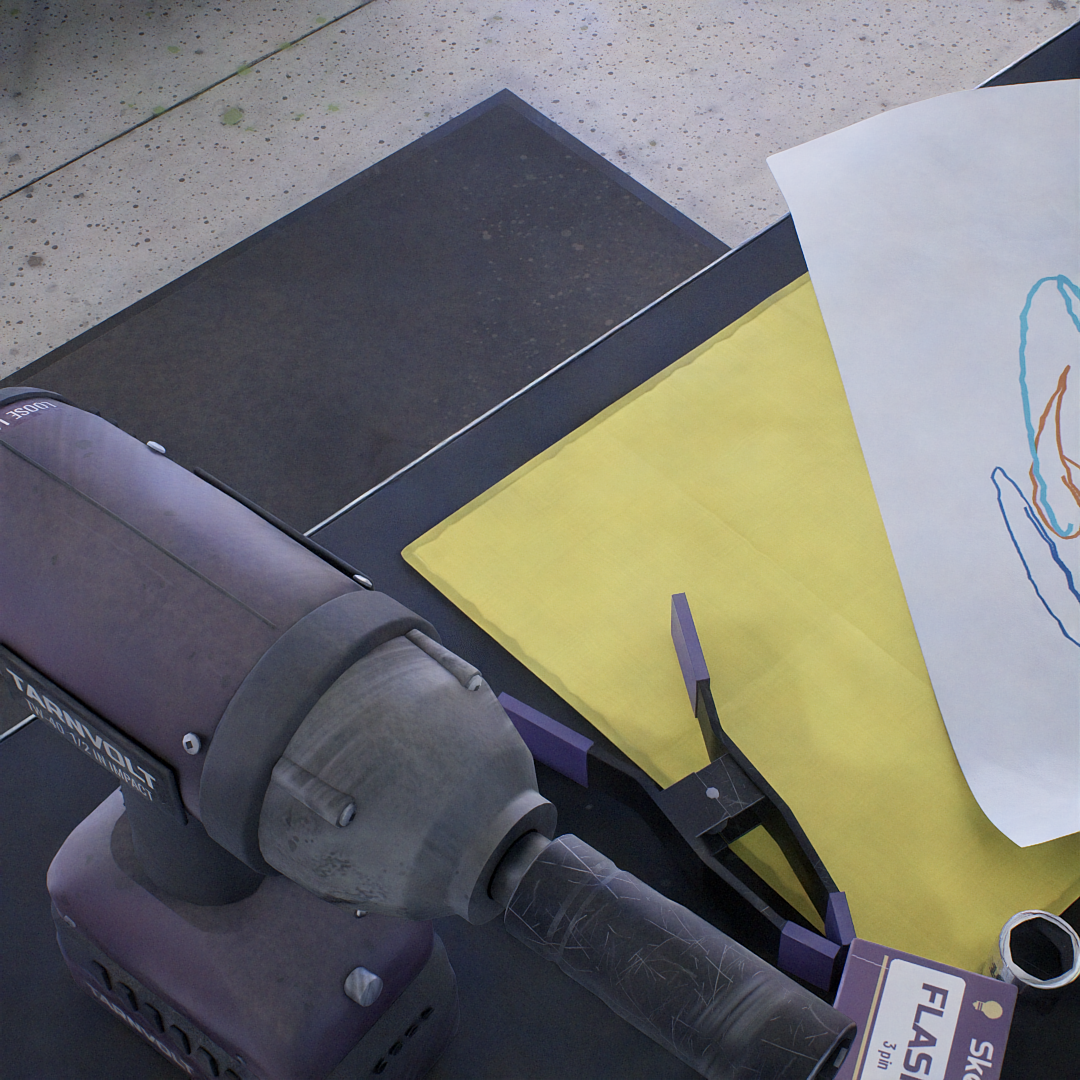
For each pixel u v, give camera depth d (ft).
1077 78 3.188
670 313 2.871
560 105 8.616
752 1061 1.333
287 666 1.444
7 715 6.641
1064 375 2.770
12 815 2.362
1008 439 2.692
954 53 8.787
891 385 2.760
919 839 2.311
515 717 2.346
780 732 2.408
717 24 8.953
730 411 2.742
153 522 1.534
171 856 1.867
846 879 2.280
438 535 2.614
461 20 9.011
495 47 8.881
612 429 2.725
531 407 2.760
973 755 2.373
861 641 2.491
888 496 2.637
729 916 2.247
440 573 2.574
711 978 1.358
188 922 1.923
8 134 8.570
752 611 2.524
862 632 2.500
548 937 1.410
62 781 2.390
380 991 1.928
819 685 2.451
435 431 7.407
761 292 2.894
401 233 8.097
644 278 7.901
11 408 1.631
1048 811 2.272
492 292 7.869
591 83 8.707
